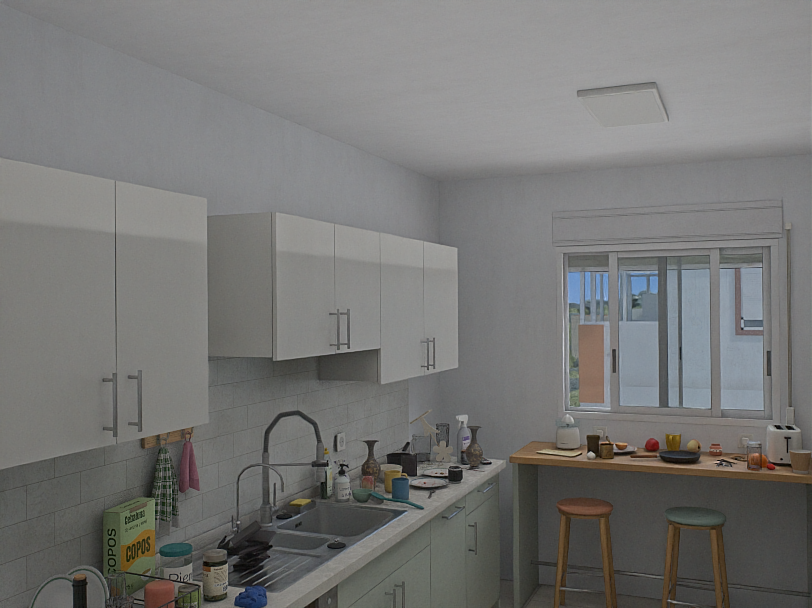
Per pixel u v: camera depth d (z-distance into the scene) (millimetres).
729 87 3126
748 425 4650
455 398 5357
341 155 4088
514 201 5202
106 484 2544
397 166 4757
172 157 2868
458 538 3960
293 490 3603
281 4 2232
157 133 2796
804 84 3092
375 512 3506
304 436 3699
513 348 5202
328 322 3233
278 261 2888
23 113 2272
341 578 2718
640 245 4889
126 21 2354
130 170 2670
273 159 3491
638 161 4724
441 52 2666
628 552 4916
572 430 4831
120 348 2148
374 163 4458
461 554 4000
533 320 5151
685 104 3386
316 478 3286
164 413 2309
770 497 4608
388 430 4579
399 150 4332
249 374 3290
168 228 2333
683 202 4797
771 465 4187
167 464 2729
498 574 4601
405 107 3398
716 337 4734
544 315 5123
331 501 3674
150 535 2603
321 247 3185
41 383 1904
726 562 4699
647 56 2727
